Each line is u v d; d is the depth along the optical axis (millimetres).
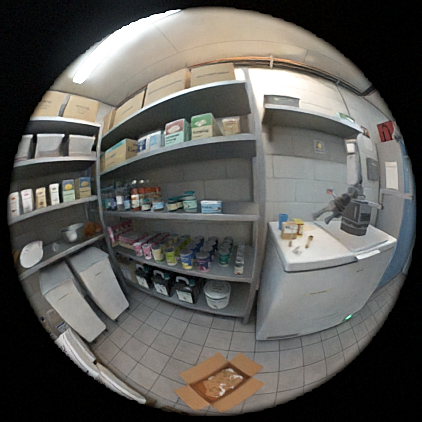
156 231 1266
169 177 1190
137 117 696
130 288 1178
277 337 527
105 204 1014
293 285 424
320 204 866
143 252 908
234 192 1061
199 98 615
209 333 723
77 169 764
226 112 820
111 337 448
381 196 218
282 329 497
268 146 899
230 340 639
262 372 285
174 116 823
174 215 717
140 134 1022
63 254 449
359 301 291
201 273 764
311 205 896
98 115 872
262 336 552
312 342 373
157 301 1060
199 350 550
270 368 301
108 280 692
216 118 950
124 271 1095
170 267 825
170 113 764
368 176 571
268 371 279
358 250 302
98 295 552
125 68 463
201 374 265
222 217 645
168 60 570
